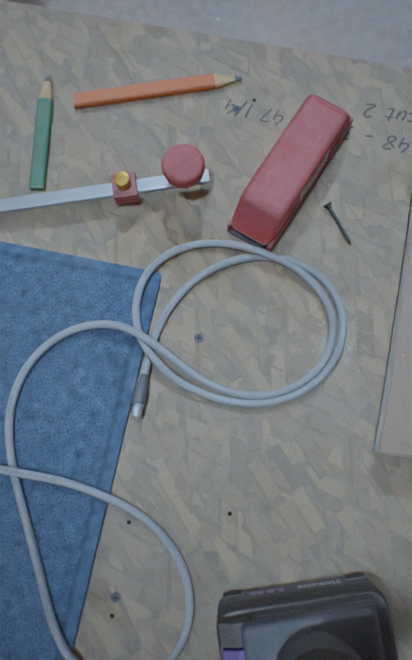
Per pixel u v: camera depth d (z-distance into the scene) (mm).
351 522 466
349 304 499
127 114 537
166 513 470
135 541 467
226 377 490
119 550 466
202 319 500
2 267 508
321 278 497
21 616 454
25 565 461
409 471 472
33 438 480
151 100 539
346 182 520
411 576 457
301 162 481
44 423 482
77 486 465
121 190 499
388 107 532
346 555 461
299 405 484
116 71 546
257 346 494
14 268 508
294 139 485
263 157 526
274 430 481
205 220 516
